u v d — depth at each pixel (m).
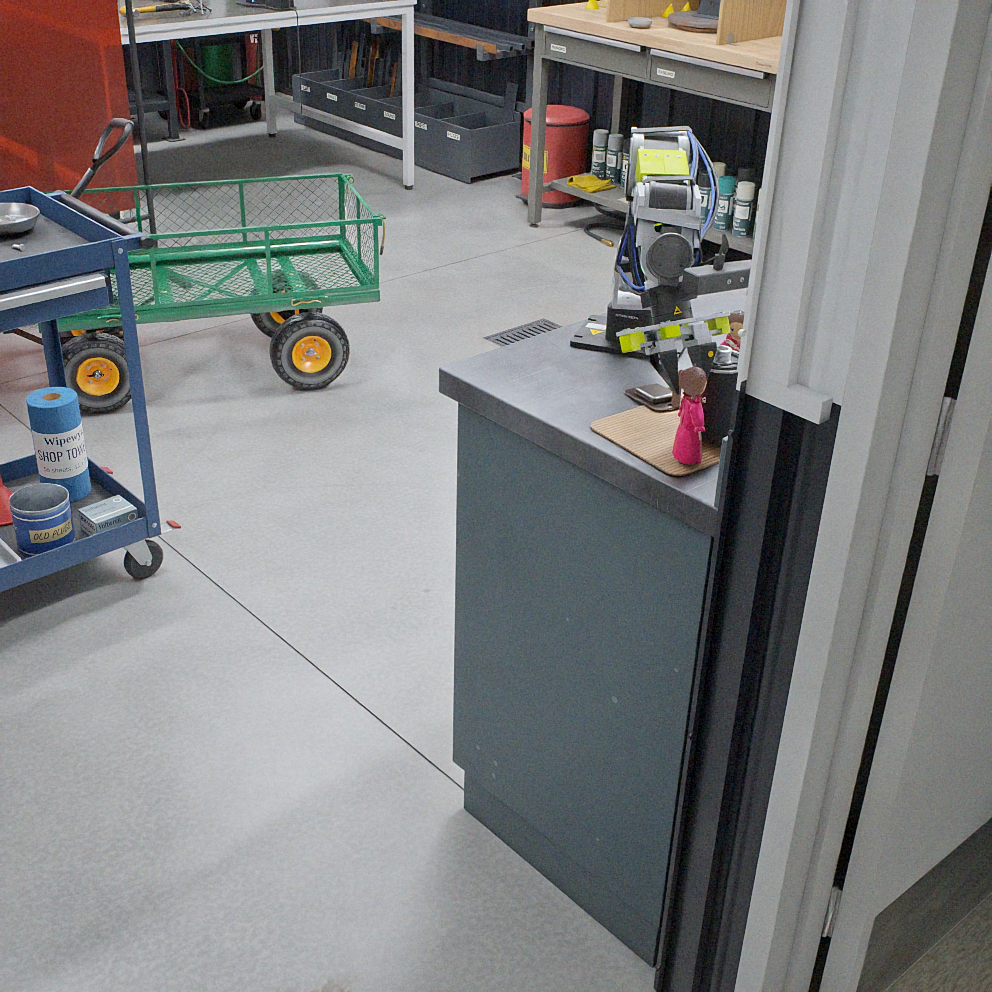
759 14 4.550
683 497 1.659
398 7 5.492
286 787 2.432
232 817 2.358
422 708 2.649
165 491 3.407
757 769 1.729
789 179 1.365
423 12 6.369
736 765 1.759
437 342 4.352
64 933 2.114
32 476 3.171
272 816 2.363
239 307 3.749
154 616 2.907
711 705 1.729
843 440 1.407
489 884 2.234
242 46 6.930
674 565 1.731
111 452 3.591
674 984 2.004
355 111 6.525
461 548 2.114
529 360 2.013
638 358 2.032
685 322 1.650
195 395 3.931
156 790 2.414
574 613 1.935
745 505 1.564
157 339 4.305
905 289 1.297
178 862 2.258
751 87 4.407
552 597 1.965
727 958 1.913
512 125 6.059
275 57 7.534
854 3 1.257
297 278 4.043
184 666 2.749
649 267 1.606
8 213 2.824
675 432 1.796
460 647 2.214
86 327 3.631
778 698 1.656
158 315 3.682
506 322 4.529
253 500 3.379
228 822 2.347
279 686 2.698
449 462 3.597
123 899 2.181
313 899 2.193
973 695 1.761
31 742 2.522
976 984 2.076
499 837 2.327
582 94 5.804
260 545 3.185
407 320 4.519
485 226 5.484
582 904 2.185
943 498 1.512
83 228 2.734
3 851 2.268
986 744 1.884
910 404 1.398
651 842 1.971
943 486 1.506
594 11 5.040
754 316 1.447
